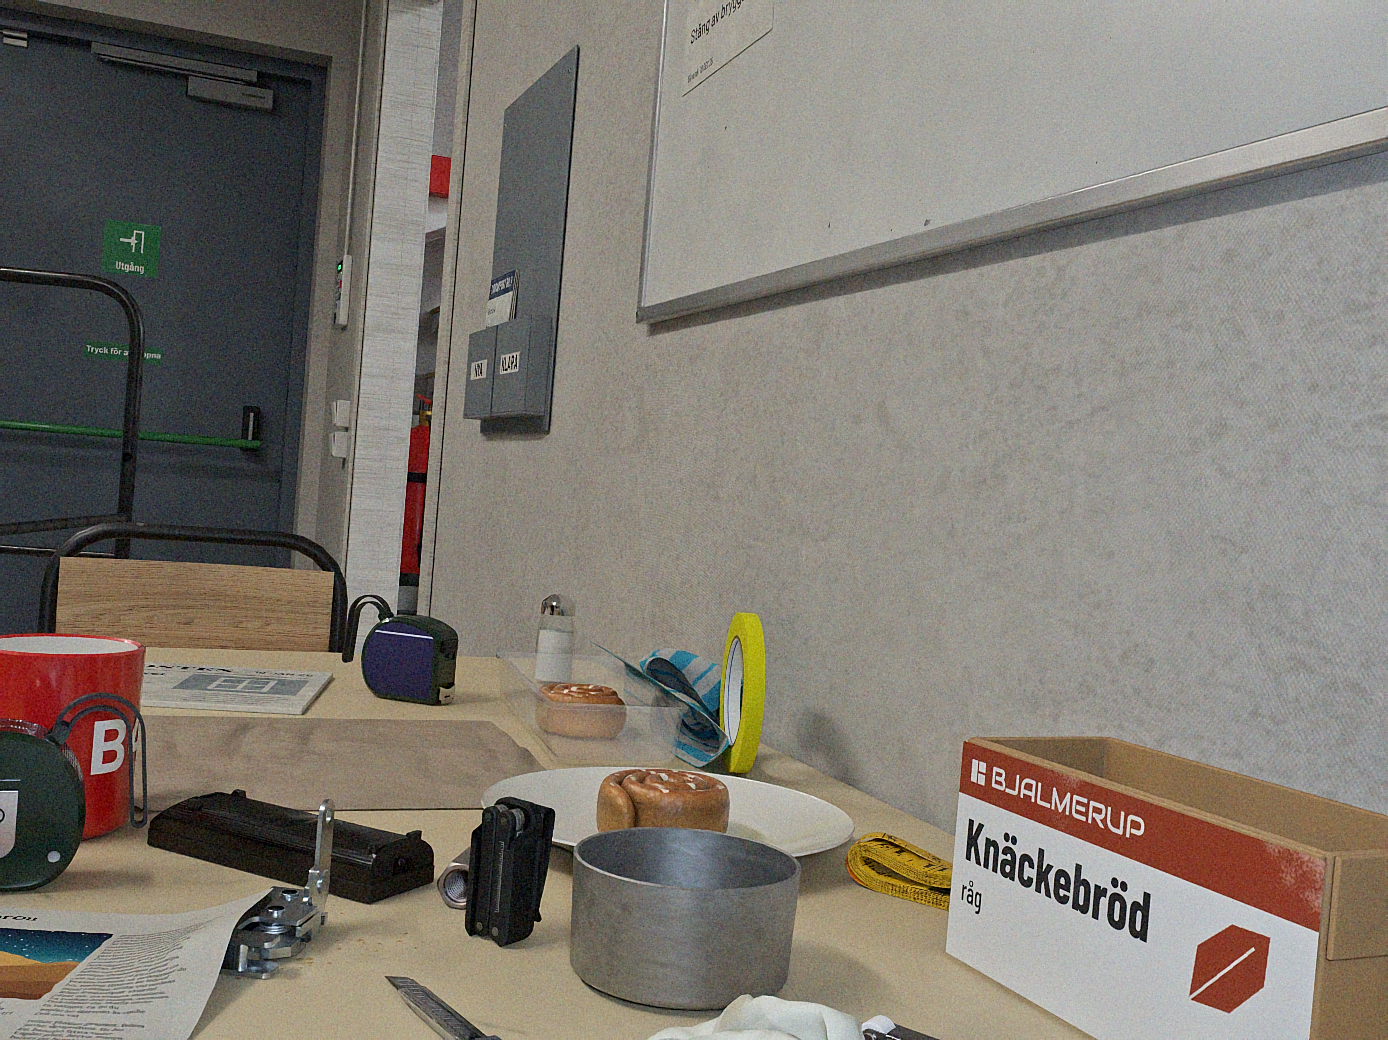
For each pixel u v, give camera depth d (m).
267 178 4.128
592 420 1.633
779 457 1.150
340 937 0.587
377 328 3.401
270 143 4.126
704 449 1.304
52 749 0.612
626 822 0.750
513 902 0.589
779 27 1.179
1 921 0.571
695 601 1.300
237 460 4.137
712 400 1.294
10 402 3.902
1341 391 0.615
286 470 4.127
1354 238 0.614
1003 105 0.857
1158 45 0.726
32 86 3.883
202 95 4.007
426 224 3.584
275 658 1.375
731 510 1.235
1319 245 0.633
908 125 0.964
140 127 3.992
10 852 0.605
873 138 1.010
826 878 0.738
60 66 3.907
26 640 0.739
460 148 2.411
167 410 4.057
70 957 0.536
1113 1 0.764
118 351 3.999
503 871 0.588
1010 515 0.842
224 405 4.115
